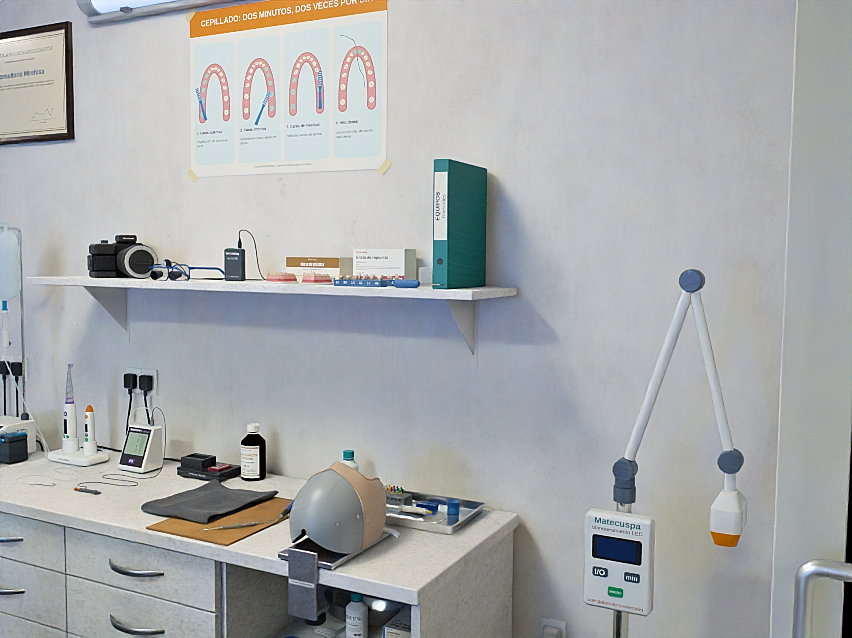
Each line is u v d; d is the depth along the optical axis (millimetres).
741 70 1563
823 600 679
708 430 1631
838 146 653
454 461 1889
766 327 1571
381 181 1930
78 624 1795
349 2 1938
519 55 1759
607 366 1715
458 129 1834
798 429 679
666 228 1643
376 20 1908
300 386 2072
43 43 2402
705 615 1656
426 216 1883
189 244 2208
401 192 1908
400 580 1429
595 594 1418
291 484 2016
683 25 1605
